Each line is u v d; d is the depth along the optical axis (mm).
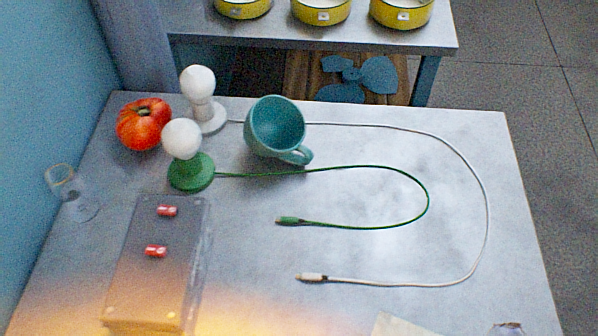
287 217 744
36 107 722
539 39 2248
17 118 678
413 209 764
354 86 1380
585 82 2067
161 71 964
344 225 742
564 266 1542
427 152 835
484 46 2218
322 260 710
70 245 727
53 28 755
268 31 1045
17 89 674
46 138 753
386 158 828
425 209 760
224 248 723
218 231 741
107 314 568
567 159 1810
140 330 586
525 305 667
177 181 783
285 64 1476
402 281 690
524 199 775
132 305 574
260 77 2096
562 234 1614
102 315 567
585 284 1505
